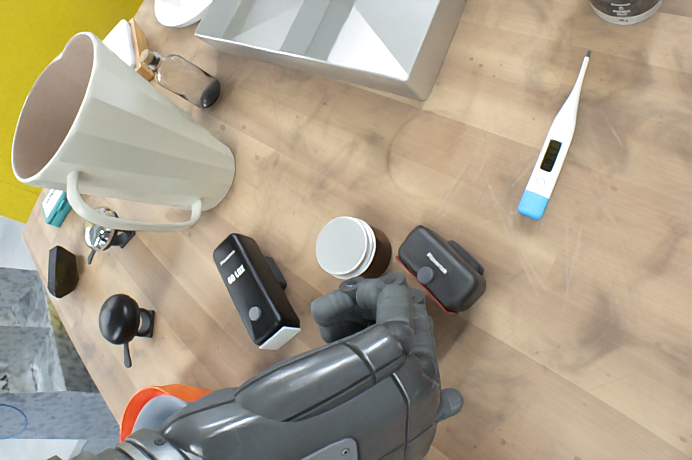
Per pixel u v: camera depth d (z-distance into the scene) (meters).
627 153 0.257
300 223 0.413
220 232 0.472
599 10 0.291
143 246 0.543
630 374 0.209
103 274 0.573
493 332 0.271
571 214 0.269
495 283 0.285
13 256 2.617
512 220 0.295
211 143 0.472
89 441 1.575
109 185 0.391
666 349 0.203
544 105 0.310
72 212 0.686
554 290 0.257
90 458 0.125
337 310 0.206
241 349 0.395
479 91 0.351
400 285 0.194
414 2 0.423
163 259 0.511
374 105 0.413
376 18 0.446
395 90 0.389
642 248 0.230
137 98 0.389
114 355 0.499
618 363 0.215
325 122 0.442
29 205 1.325
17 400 1.055
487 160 0.325
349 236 0.331
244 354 0.391
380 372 0.152
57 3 1.284
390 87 0.388
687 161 0.230
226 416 0.141
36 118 0.442
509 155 0.315
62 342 1.258
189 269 0.478
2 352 1.257
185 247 0.496
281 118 0.481
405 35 0.415
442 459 0.253
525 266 0.276
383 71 0.416
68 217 0.689
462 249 0.300
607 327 0.226
